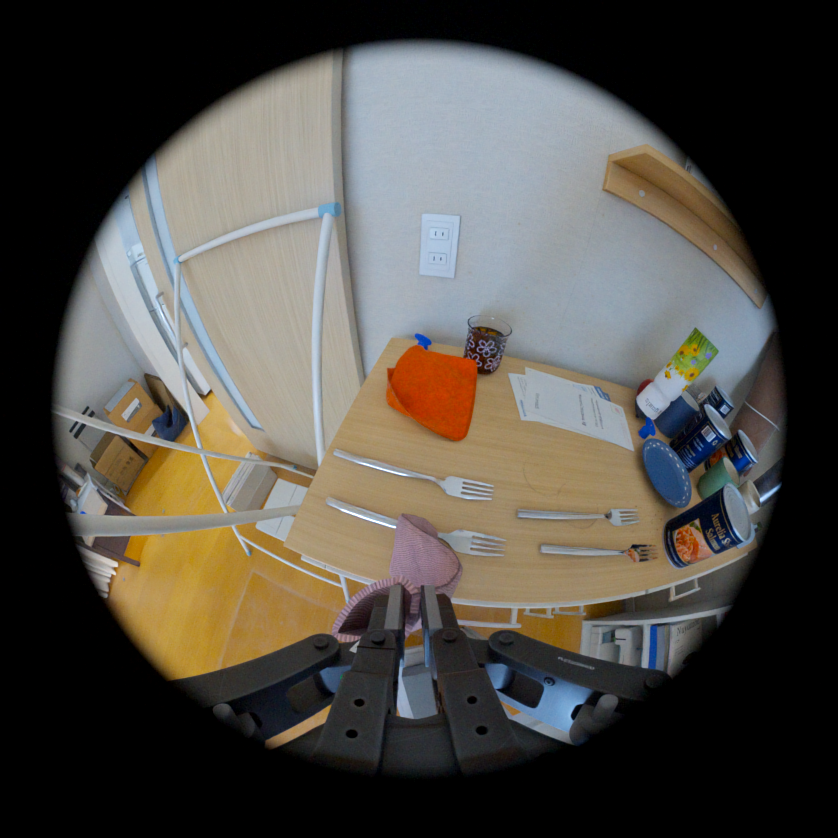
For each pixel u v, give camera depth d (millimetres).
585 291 335
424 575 180
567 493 254
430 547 184
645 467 256
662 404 281
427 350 421
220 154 170
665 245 202
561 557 199
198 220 278
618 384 451
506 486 264
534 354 467
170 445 427
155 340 824
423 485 264
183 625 439
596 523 222
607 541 203
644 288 279
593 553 189
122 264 422
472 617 709
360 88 134
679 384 241
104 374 702
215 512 907
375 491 256
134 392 869
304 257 358
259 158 199
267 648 520
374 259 390
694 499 215
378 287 434
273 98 107
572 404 366
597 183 189
